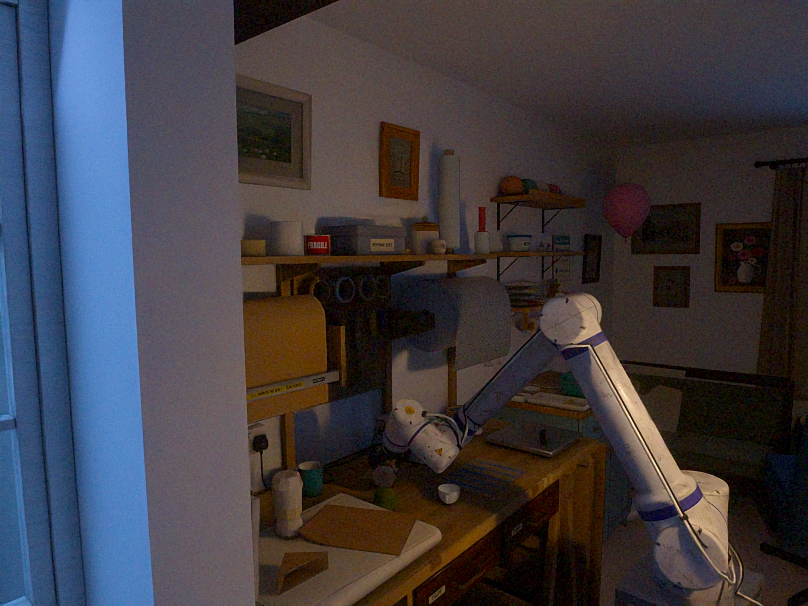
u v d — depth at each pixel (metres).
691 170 4.106
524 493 1.802
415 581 1.348
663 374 4.100
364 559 1.328
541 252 2.921
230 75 0.983
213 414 0.990
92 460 1.034
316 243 1.818
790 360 3.698
